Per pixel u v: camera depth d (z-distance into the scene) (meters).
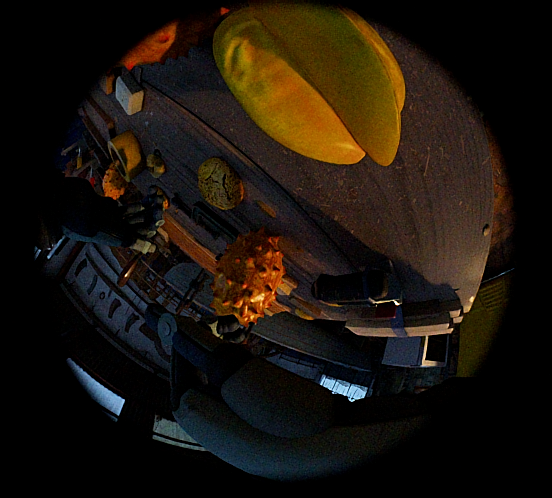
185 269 2.331
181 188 0.233
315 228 0.174
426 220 0.095
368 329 0.251
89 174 0.891
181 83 0.083
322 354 1.851
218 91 0.088
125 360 2.993
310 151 0.054
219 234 0.284
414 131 0.057
